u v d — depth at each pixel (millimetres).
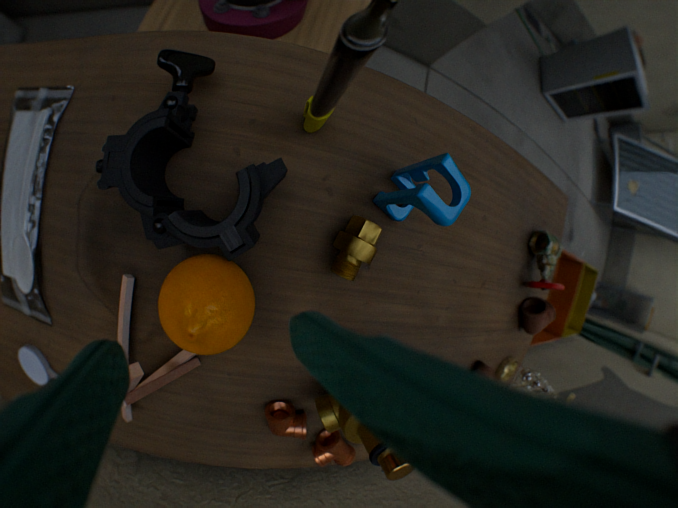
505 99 1168
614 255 2222
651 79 817
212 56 127
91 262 129
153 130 93
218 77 133
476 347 271
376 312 212
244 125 149
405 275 213
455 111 194
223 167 151
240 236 120
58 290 119
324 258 187
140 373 95
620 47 519
